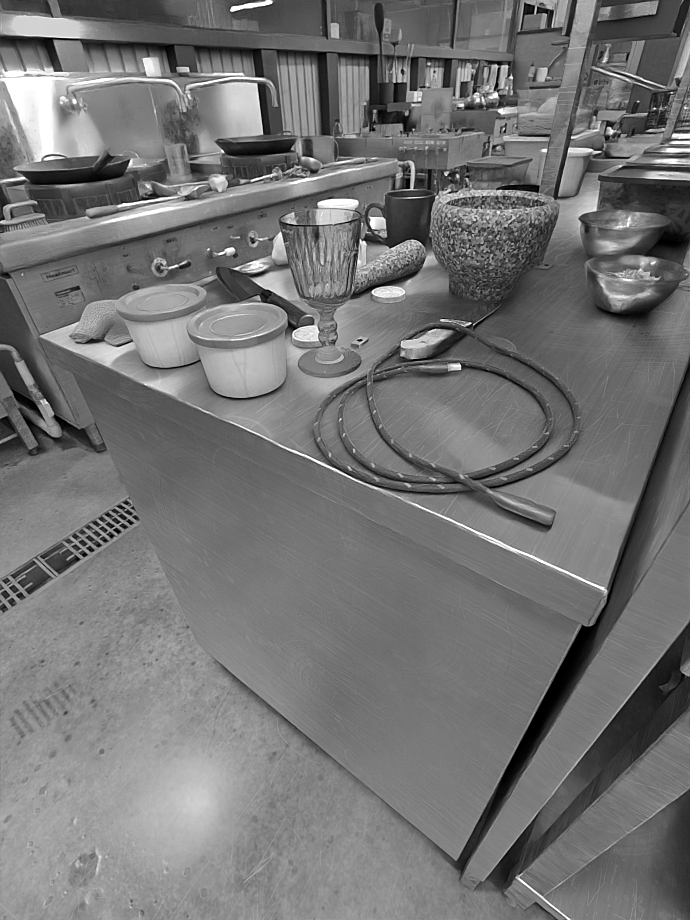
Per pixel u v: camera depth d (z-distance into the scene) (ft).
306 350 1.803
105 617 4.102
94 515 5.138
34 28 6.823
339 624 1.753
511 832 1.789
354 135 10.750
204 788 3.048
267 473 1.468
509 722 1.386
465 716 1.535
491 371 1.597
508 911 2.537
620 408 1.396
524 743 2.058
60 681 3.657
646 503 1.338
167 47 8.568
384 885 2.640
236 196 6.113
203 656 3.777
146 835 2.863
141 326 1.608
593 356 1.671
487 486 1.127
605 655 0.986
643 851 2.289
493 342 1.795
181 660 3.757
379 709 1.970
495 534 1.019
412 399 1.484
